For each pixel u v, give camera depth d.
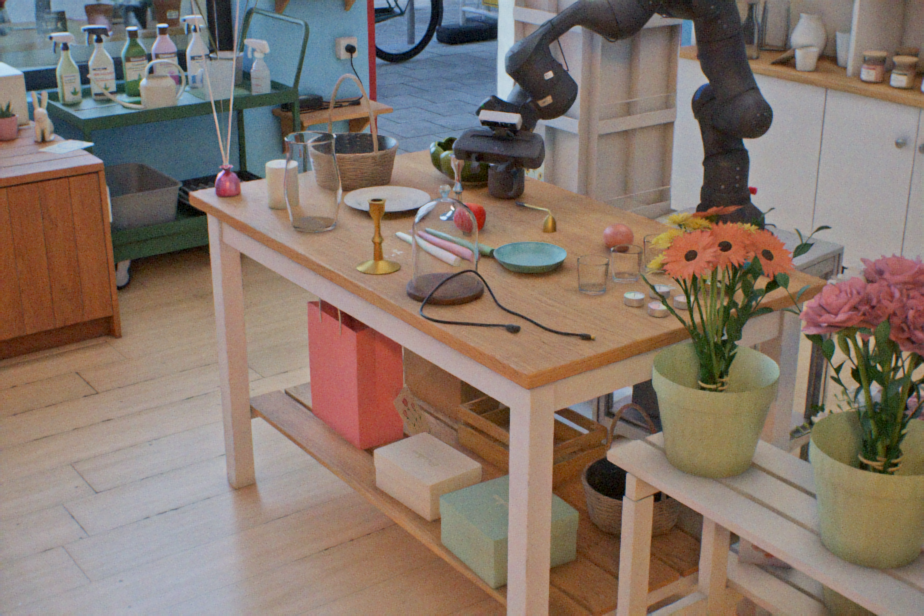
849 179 4.557
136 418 3.683
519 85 2.876
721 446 2.054
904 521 1.795
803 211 4.759
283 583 2.904
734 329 2.032
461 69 8.554
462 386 3.135
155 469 3.401
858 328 1.752
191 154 5.198
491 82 8.160
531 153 2.728
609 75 3.232
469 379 2.307
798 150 4.717
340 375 3.033
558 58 3.282
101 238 4.093
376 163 3.052
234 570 2.953
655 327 2.274
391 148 3.075
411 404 3.057
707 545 2.321
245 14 5.100
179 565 2.972
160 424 3.648
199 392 3.847
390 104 7.555
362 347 2.954
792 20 5.080
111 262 4.138
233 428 3.241
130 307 4.496
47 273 4.021
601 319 2.310
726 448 2.057
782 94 4.722
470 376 2.303
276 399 3.293
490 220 2.859
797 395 3.833
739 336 2.087
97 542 3.064
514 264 2.514
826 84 4.532
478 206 2.752
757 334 2.479
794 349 2.548
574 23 2.793
